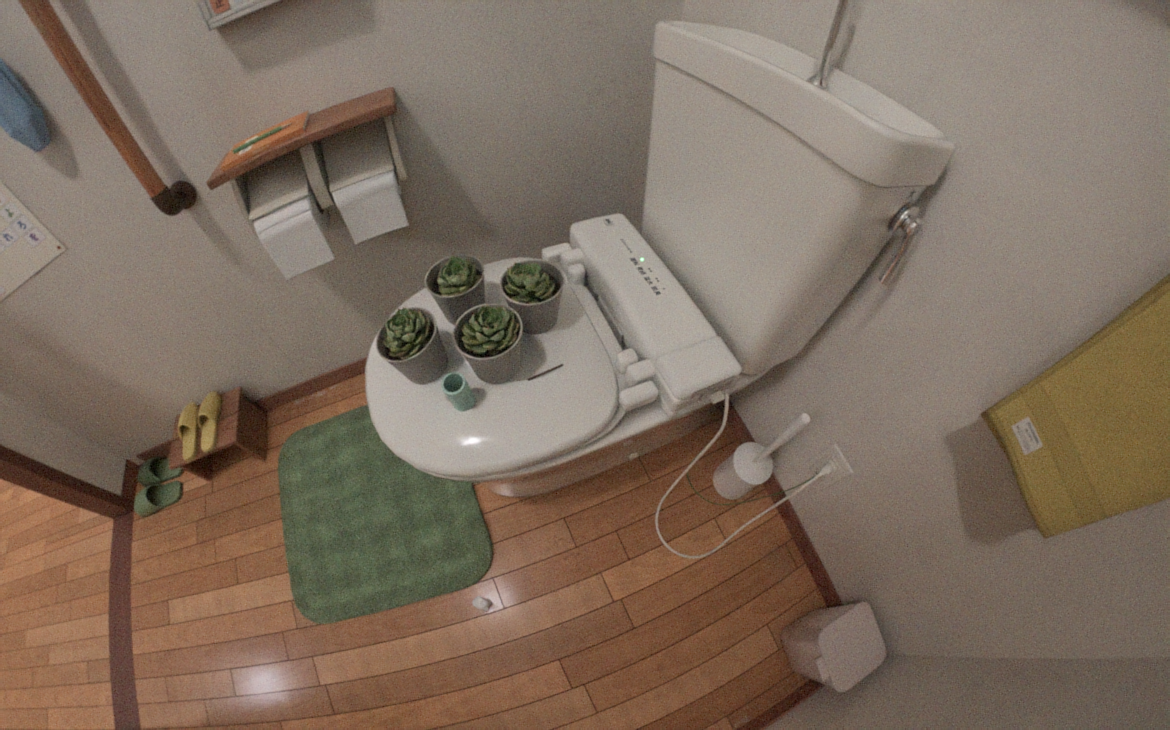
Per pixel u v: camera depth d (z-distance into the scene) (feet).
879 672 1.615
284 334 2.646
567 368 1.802
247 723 1.644
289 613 2.225
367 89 1.584
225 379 2.629
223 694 1.723
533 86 1.984
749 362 1.834
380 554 2.554
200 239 1.677
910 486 1.543
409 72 1.614
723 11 1.518
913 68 0.854
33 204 0.779
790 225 1.213
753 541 2.701
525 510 2.838
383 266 2.645
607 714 2.033
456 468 1.564
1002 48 0.528
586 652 2.285
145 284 1.610
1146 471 0.354
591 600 2.490
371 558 2.528
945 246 1.074
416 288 2.965
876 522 1.823
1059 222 0.605
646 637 2.342
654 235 2.228
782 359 1.925
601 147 2.557
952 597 1.278
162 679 1.624
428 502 2.802
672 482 2.970
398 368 1.569
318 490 2.774
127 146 0.903
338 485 2.819
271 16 1.008
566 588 2.534
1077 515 0.548
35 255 0.929
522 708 2.044
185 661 1.781
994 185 0.783
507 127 2.167
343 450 2.987
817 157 0.965
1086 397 0.535
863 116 0.741
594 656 2.269
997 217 0.818
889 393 1.589
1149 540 0.398
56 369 1.442
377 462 2.948
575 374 1.789
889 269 1.216
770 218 1.295
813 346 2.052
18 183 0.656
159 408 2.386
